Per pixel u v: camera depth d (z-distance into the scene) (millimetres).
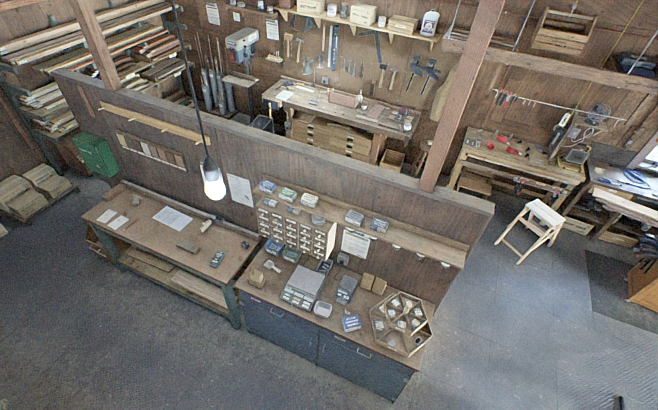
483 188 4731
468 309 3679
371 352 2488
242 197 2850
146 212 3232
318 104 4836
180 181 3093
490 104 4347
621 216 4302
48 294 3539
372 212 2316
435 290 2582
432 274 2481
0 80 3800
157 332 3323
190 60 5929
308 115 5074
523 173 4744
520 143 4412
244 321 3448
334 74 4949
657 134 3801
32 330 3271
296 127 5128
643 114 3754
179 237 3045
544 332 3540
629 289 3845
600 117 3940
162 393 2953
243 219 3061
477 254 4215
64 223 4206
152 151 2933
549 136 4298
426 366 3234
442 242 2215
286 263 2888
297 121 5047
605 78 3203
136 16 4711
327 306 2593
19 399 2864
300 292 2625
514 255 4235
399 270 2608
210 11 5146
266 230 2717
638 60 3275
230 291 2952
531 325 3587
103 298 3541
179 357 3170
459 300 3750
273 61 5108
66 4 4207
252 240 3066
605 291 3935
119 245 3732
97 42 2431
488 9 1354
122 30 4897
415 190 2062
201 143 2623
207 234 3086
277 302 2631
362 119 4607
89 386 2961
